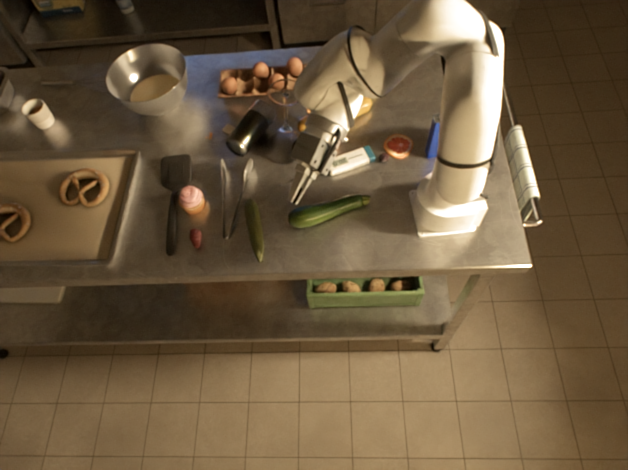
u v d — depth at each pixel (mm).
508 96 1229
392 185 1118
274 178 1162
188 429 1778
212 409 1803
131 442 1777
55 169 1240
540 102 2325
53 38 2548
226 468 1703
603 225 1992
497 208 1062
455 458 1645
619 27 2502
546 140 2218
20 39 2526
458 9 618
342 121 803
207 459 1723
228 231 1105
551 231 2003
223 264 1066
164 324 1724
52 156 1257
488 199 1075
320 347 1872
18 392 1910
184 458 1732
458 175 731
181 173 1186
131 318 1748
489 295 1901
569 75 2385
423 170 1129
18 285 1120
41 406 1874
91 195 1188
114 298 1793
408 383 1776
